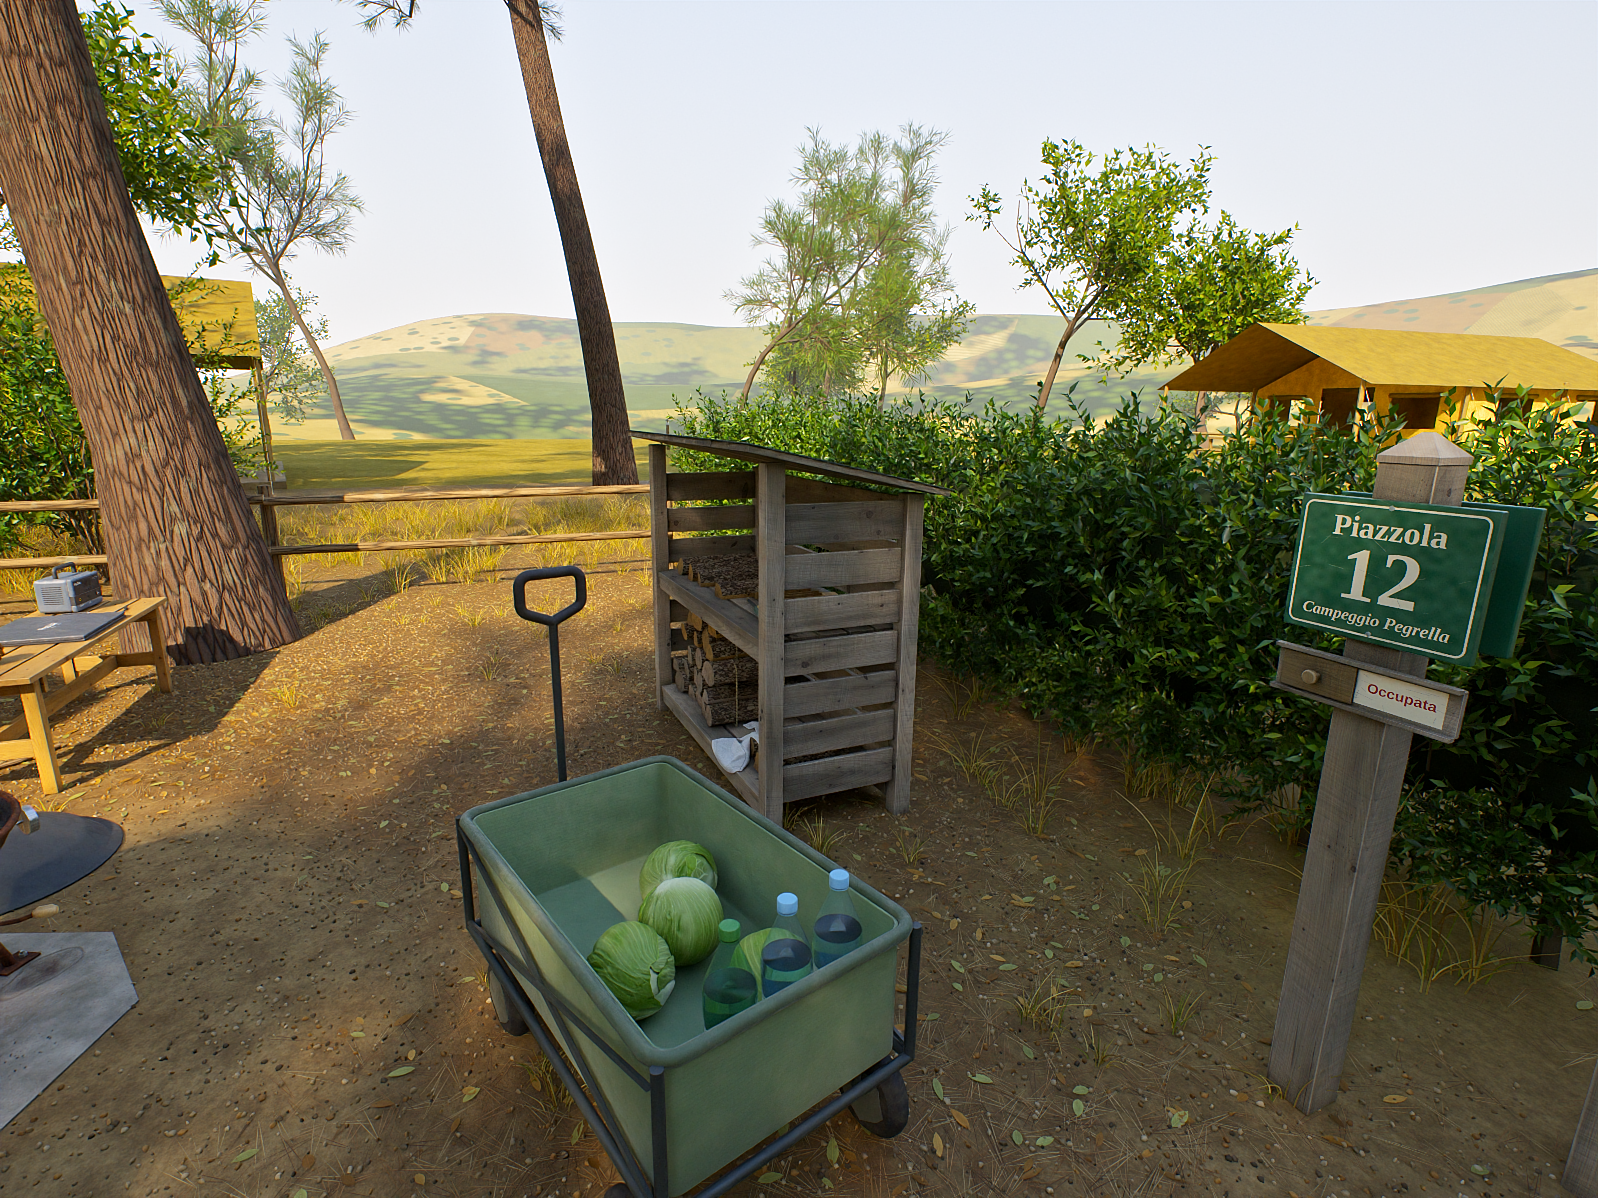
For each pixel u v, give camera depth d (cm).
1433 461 125.5
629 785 190.0
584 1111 127.4
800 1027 122.0
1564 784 185.3
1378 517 132.0
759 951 139.0
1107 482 278.7
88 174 378.5
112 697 366.6
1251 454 233.7
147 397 402.5
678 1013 145.8
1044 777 285.6
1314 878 149.4
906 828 260.4
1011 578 334.5
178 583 411.9
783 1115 123.5
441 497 560.9
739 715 310.6
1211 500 266.4
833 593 282.8
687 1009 146.8
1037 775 284.8
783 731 245.4
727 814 173.9
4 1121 149.8
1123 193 2326.1
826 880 148.8
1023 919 214.4
